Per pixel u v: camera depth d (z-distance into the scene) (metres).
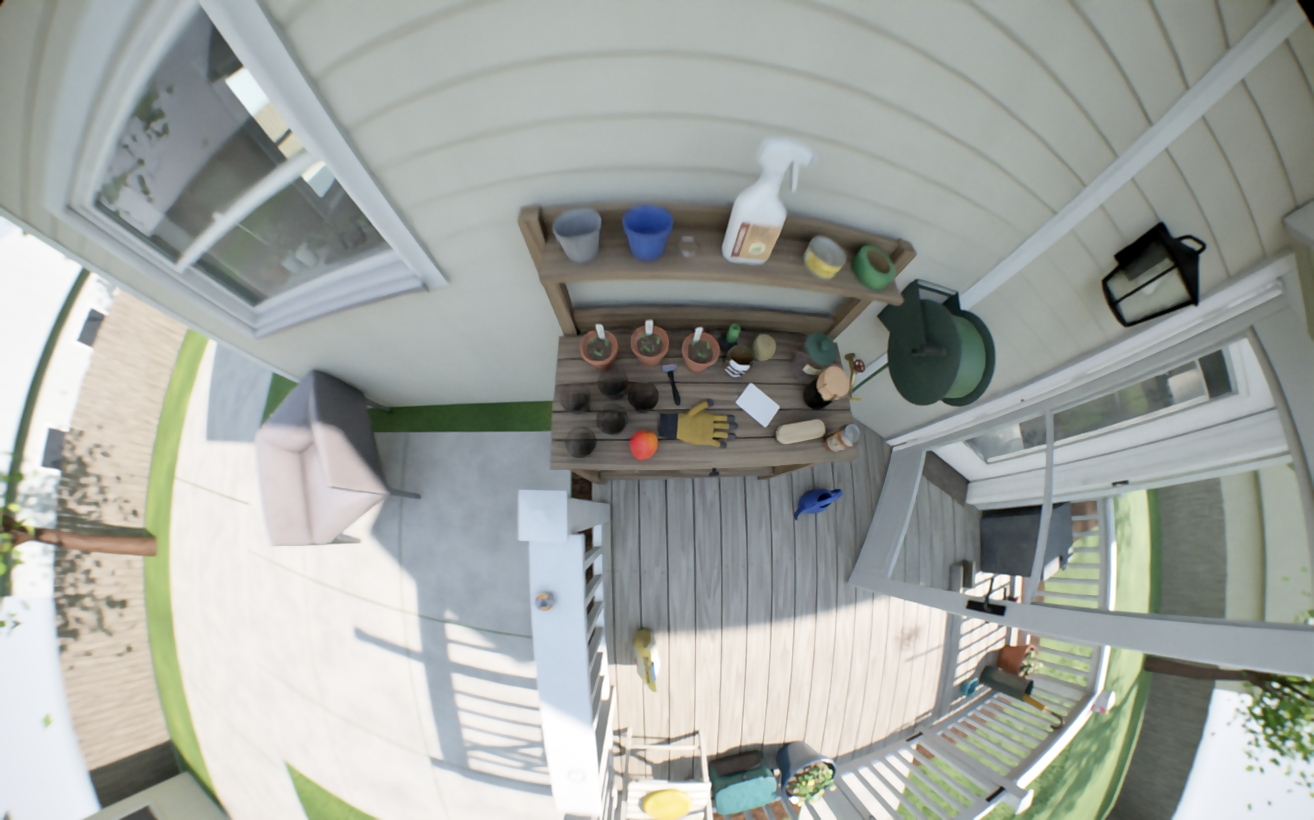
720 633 1.498
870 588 1.327
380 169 0.379
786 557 1.607
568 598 0.717
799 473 1.727
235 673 0.982
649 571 1.585
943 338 0.656
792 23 0.208
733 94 0.342
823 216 0.580
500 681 1.380
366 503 1.245
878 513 1.605
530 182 0.511
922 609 1.489
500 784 1.148
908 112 0.289
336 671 1.251
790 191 0.532
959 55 0.150
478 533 1.605
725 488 1.702
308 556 1.467
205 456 1.567
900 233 0.573
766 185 0.412
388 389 1.491
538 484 1.687
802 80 0.297
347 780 0.927
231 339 0.669
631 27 0.238
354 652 1.320
